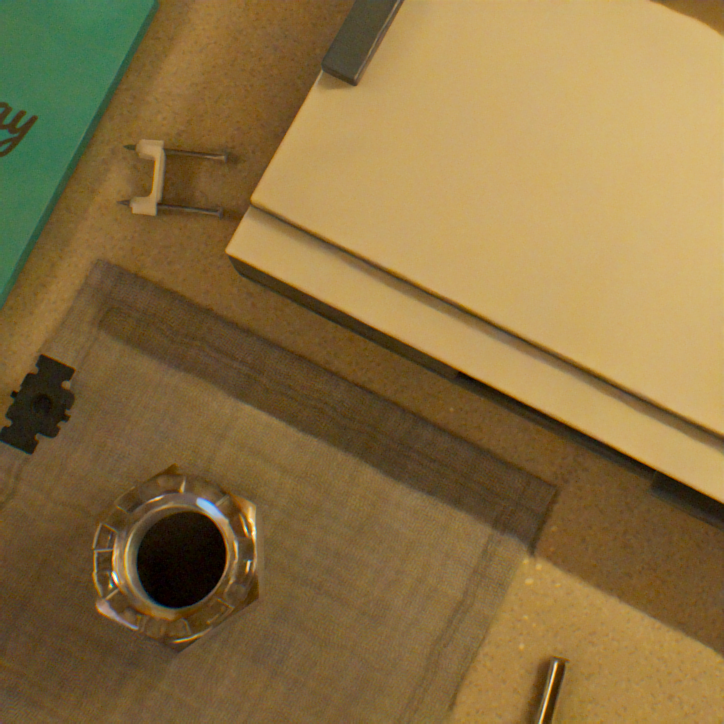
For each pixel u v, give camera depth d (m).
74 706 0.566
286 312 0.603
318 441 0.590
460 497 0.586
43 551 0.578
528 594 0.580
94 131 0.617
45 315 0.600
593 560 0.584
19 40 0.616
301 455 0.588
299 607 0.576
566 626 0.578
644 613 0.580
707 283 0.564
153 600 0.569
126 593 0.553
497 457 0.592
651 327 0.559
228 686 0.568
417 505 0.585
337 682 0.570
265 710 0.567
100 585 0.544
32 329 0.599
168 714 0.566
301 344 0.600
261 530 0.576
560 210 0.569
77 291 0.603
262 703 0.567
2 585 0.575
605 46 0.584
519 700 0.571
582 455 0.593
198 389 0.593
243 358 0.597
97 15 0.620
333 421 0.592
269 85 0.624
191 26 0.629
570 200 0.570
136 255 0.607
